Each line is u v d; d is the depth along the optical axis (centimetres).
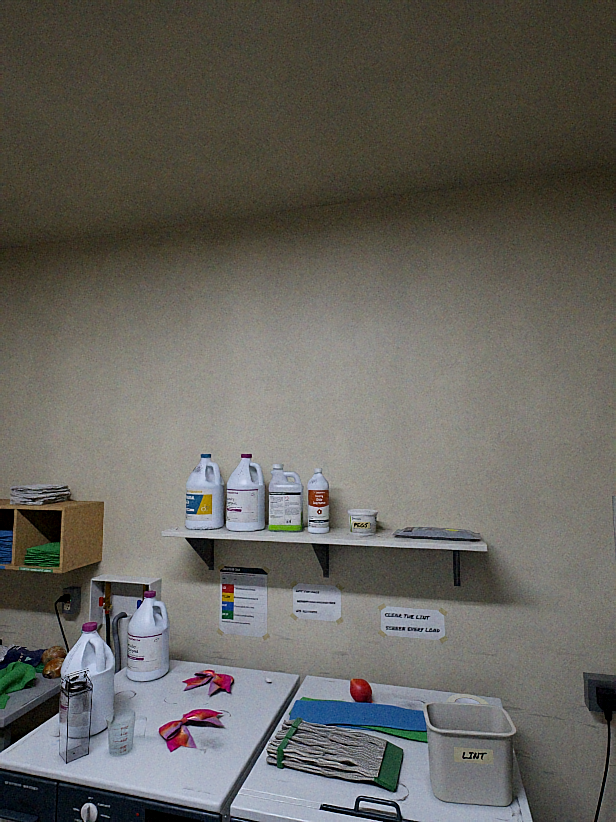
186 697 165.3
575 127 160.5
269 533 183.0
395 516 191.5
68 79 139.7
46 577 230.2
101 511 223.8
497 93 145.3
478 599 181.1
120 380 229.3
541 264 185.8
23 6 116.9
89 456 230.0
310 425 203.6
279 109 151.9
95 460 229.0
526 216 188.7
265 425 208.7
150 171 185.1
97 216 220.0
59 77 138.9
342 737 134.9
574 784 168.1
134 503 221.6
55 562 203.7
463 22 121.4
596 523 173.4
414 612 186.4
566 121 157.6
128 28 123.0
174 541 214.9
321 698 164.5
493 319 188.5
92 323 236.2
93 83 141.2
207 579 209.3
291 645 197.5
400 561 189.5
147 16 119.6
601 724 167.6
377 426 196.4
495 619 179.0
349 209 207.6
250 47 128.8
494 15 119.5
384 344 198.6
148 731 145.0
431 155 175.4
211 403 216.2
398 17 120.0
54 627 226.7
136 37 125.6
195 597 210.0
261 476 192.1
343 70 136.5
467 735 115.1
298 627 197.4
